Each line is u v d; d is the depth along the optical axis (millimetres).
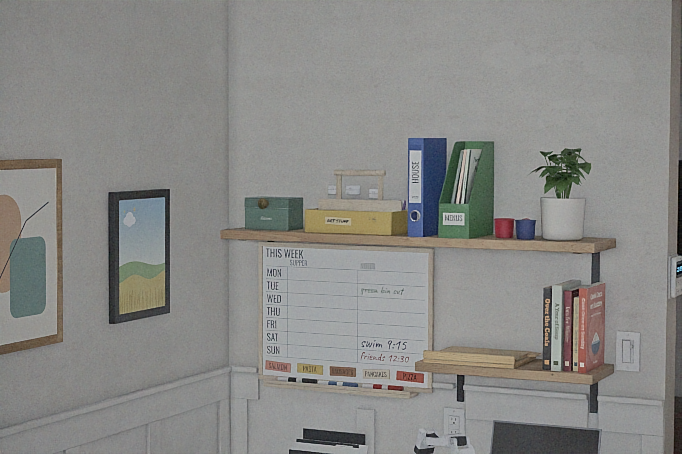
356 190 4679
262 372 4943
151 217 4522
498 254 4588
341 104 4786
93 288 4296
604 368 4363
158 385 4604
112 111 4356
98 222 4309
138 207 4457
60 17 4117
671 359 4452
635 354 4417
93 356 4306
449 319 4668
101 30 4294
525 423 4491
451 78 4622
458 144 4538
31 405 4052
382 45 4714
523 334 4567
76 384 4236
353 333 4797
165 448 4670
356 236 4533
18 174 3939
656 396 4403
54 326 4102
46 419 4071
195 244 4797
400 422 4757
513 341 4582
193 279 4793
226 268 4981
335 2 4775
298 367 4881
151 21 4527
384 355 4754
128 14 4415
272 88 4888
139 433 4534
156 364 4610
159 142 4588
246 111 4934
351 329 4799
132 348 4487
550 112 4493
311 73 4825
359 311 4783
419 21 4656
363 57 4744
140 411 4517
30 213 3990
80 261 4235
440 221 4415
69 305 4194
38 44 4032
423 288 4685
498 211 4580
